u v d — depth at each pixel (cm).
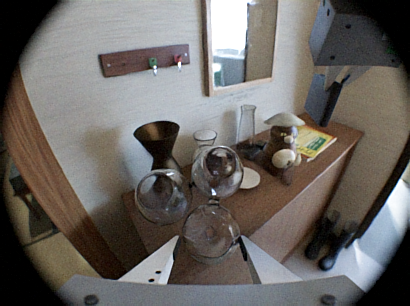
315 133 92.4
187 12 52.8
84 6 37.3
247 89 82.4
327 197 123.8
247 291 7.4
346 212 124.7
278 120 61.1
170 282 39.9
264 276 10.7
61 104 43.5
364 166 105.4
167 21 50.7
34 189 46.6
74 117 46.7
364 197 110.7
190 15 53.7
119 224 70.4
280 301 6.7
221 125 81.9
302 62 100.1
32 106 39.4
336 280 7.5
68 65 41.0
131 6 43.6
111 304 6.3
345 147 84.8
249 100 86.2
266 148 68.8
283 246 91.6
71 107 45.3
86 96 46.6
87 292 6.8
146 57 50.7
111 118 53.0
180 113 66.7
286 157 64.8
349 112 103.0
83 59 42.5
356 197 115.4
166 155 50.4
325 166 73.4
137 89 54.2
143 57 50.2
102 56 43.9
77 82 43.9
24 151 41.7
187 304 6.7
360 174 109.0
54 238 146.7
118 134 56.3
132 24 45.7
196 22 55.8
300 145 83.2
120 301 6.6
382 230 139.9
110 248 72.5
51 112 42.8
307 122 109.8
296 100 112.6
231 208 57.8
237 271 63.0
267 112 99.0
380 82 84.0
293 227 86.0
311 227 136.8
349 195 119.3
